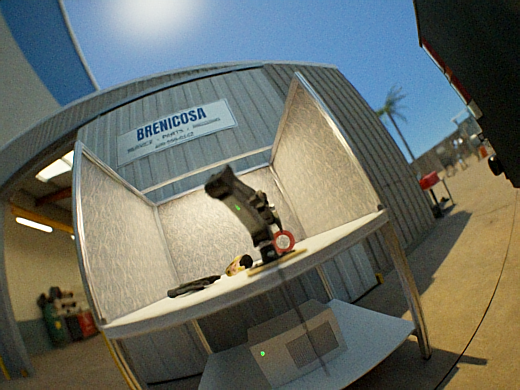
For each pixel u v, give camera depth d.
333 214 1.156
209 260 1.566
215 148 1.979
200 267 1.536
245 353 1.130
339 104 2.679
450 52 0.366
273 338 0.735
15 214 1.608
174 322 0.462
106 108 1.967
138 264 0.967
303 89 0.949
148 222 1.386
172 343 1.299
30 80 2.884
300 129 1.157
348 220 1.022
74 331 3.215
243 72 2.463
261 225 0.699
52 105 4.773
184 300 0.599
